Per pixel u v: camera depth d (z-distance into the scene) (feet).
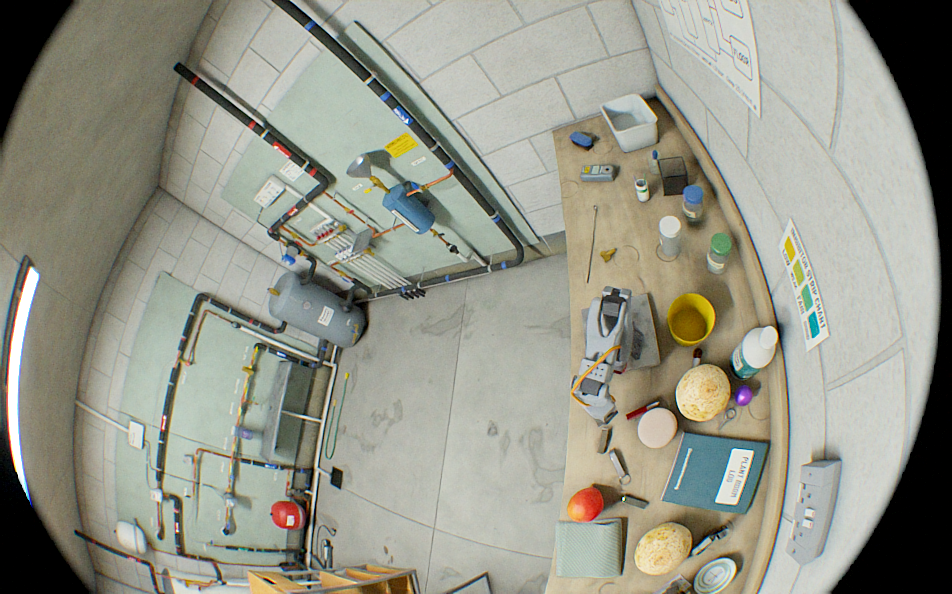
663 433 1.409
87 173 1.426
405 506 5.473
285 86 3.243
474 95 3.386
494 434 5.281
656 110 2.757
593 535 1.458
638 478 1.536
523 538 3.926
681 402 1.436
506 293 6.651
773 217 1.083
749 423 1.207
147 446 3.738
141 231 4.657
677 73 1.838
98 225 2.398
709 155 1.972
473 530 4.460
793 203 0.811
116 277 3.956
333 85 3.245
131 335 4.183
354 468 6.795
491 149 4.159
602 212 2.682
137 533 2.017
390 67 3.026
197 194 5.460
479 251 6.476
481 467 5.078
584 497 1.532
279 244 7.299
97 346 3.213
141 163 3.228
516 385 5.520
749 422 1.210
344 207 5.321
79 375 2.517
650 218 2.342
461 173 4.320
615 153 2.879
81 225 1.754
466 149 4.141
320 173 4.580
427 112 3.626
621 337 1.568
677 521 1.198
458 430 5.748
